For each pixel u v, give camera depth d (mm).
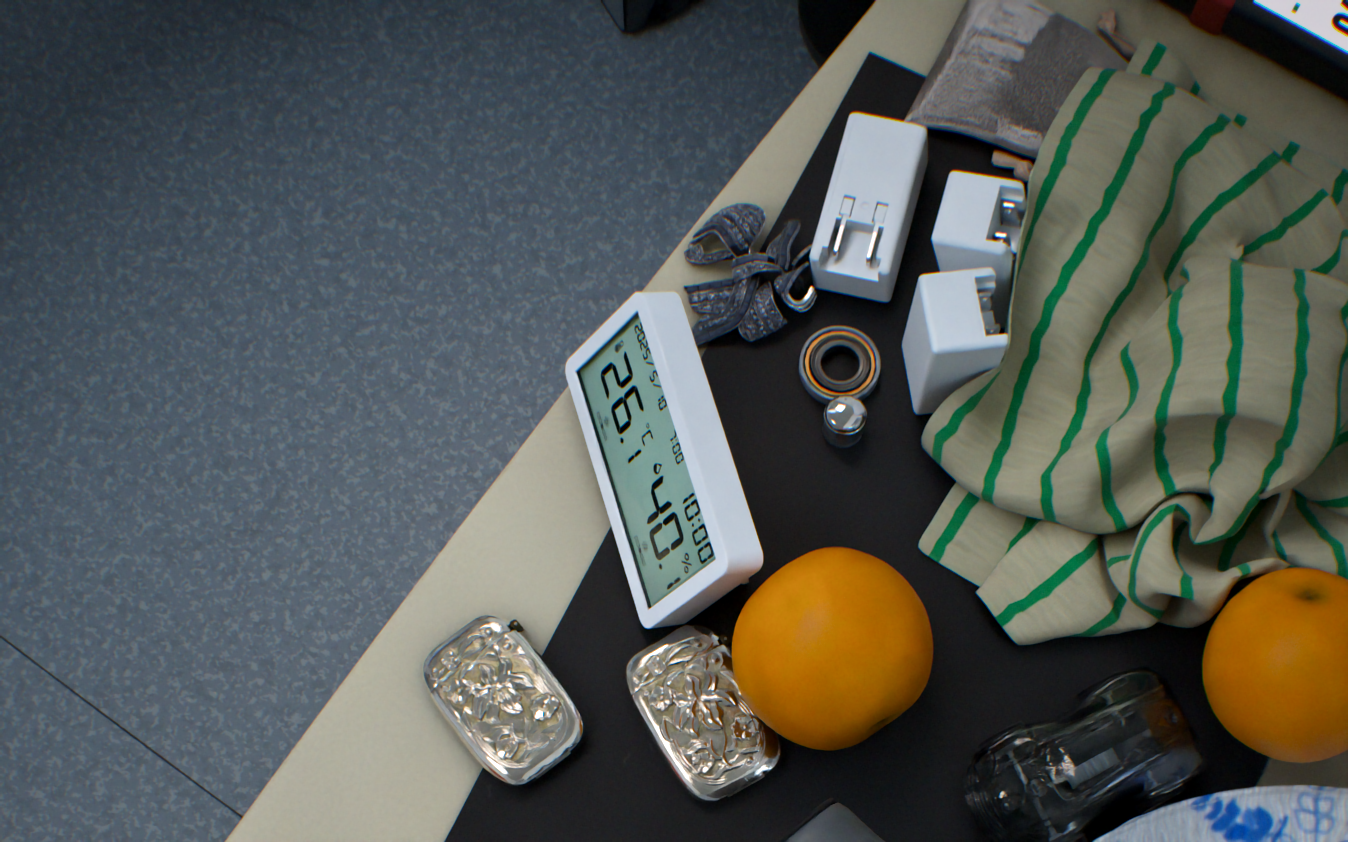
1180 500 741
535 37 1811
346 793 766
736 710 758
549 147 1794
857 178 768
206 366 1765
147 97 1806
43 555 1741
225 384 1763
